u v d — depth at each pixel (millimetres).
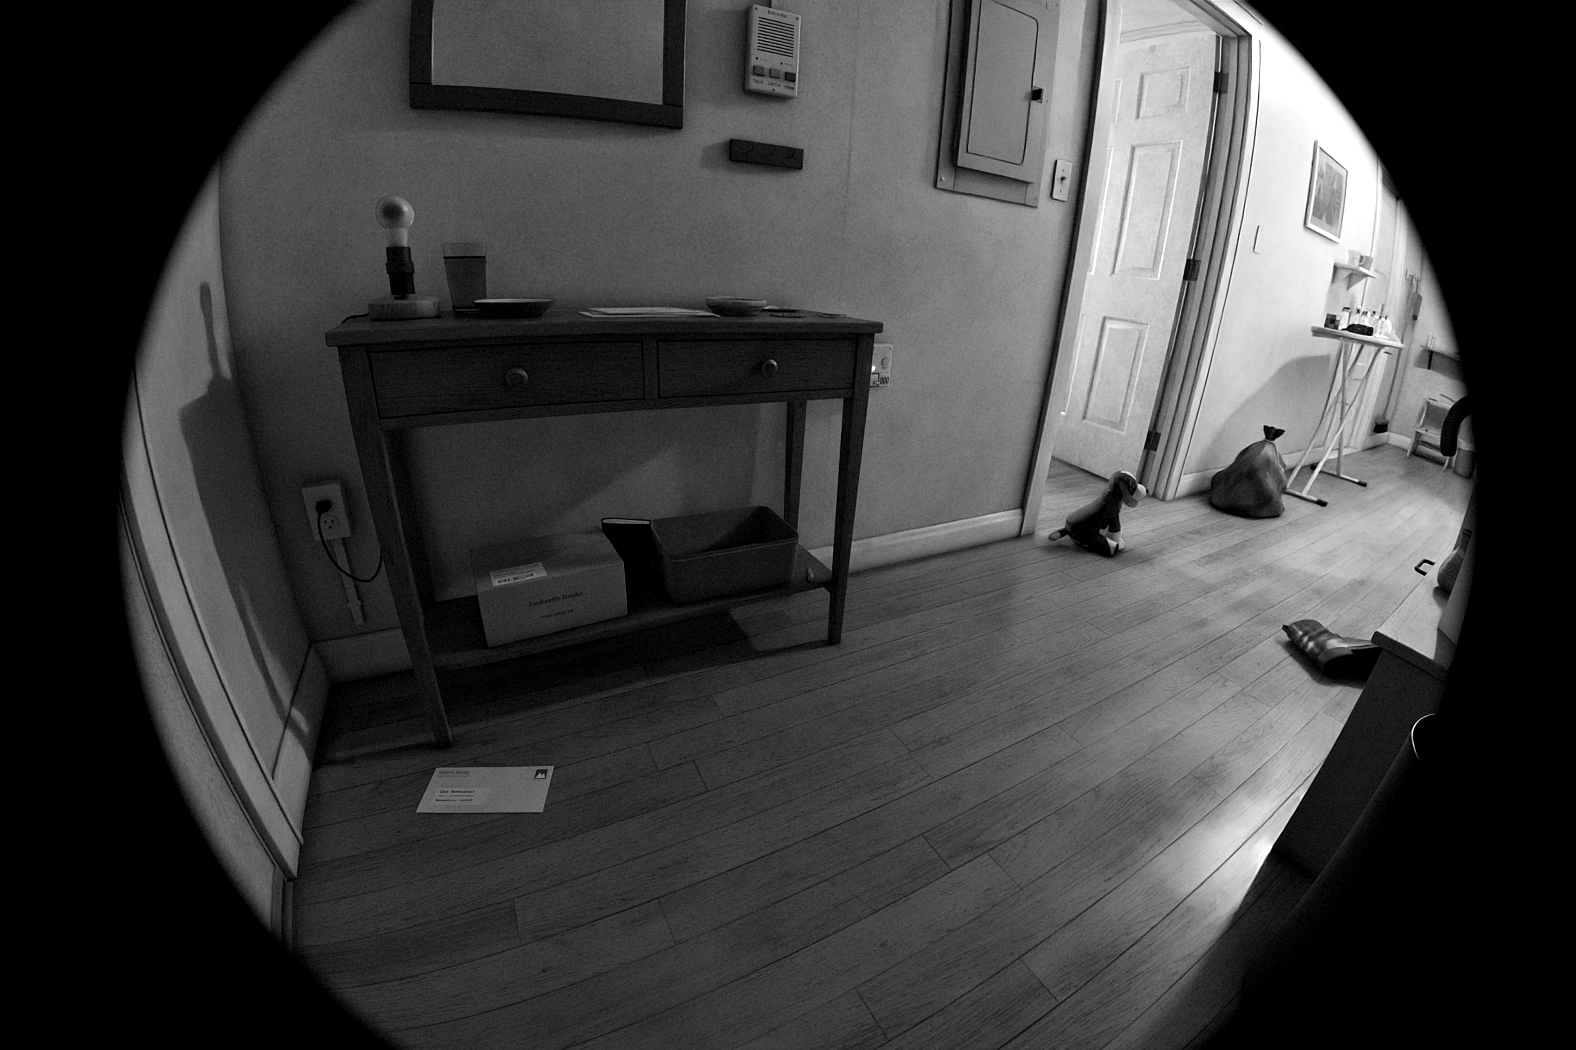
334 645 1200
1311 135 2334
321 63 832
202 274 793
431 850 881
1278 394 2951
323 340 1012
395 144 953
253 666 871
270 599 1000
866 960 778
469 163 1024
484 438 1221
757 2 1143
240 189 846
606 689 1293
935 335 1691
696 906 844
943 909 855
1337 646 1426
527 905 817
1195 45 2086
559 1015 675
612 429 1347
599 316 990
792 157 1296
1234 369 2609
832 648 1482
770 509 1519
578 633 1178
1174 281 2413
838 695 1318
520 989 700
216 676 699
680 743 1158
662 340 1021
